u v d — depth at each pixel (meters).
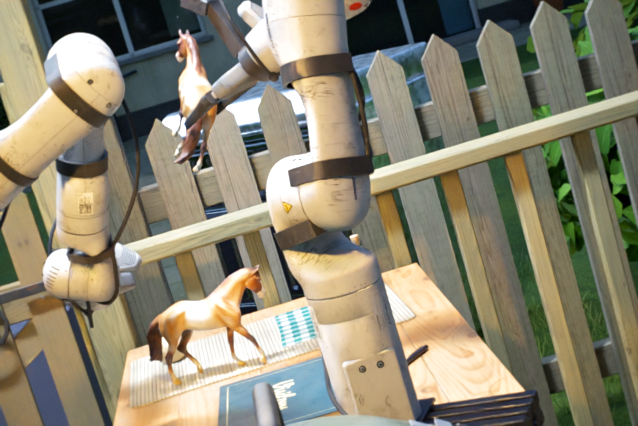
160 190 2.641
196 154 4.044
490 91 2.675
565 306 2.769
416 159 2.395
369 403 1.446
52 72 1.575
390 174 2.347
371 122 2.684
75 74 1.560
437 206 2.704
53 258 1.766
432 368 1.773
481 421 1.426
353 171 1.402
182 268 2.360
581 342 2.786
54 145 1.600
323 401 1.725
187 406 1.922
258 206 2.386
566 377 2.470
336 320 1.433
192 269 2.363
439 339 1.890
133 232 2.632
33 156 1.600
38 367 3.653
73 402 2.644
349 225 1.406
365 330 1.433
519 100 2.684
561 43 2.672
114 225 2.626
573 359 2.464
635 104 2.368
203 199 2.676
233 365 2.052
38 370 3.655
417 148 2.679
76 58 1.571
